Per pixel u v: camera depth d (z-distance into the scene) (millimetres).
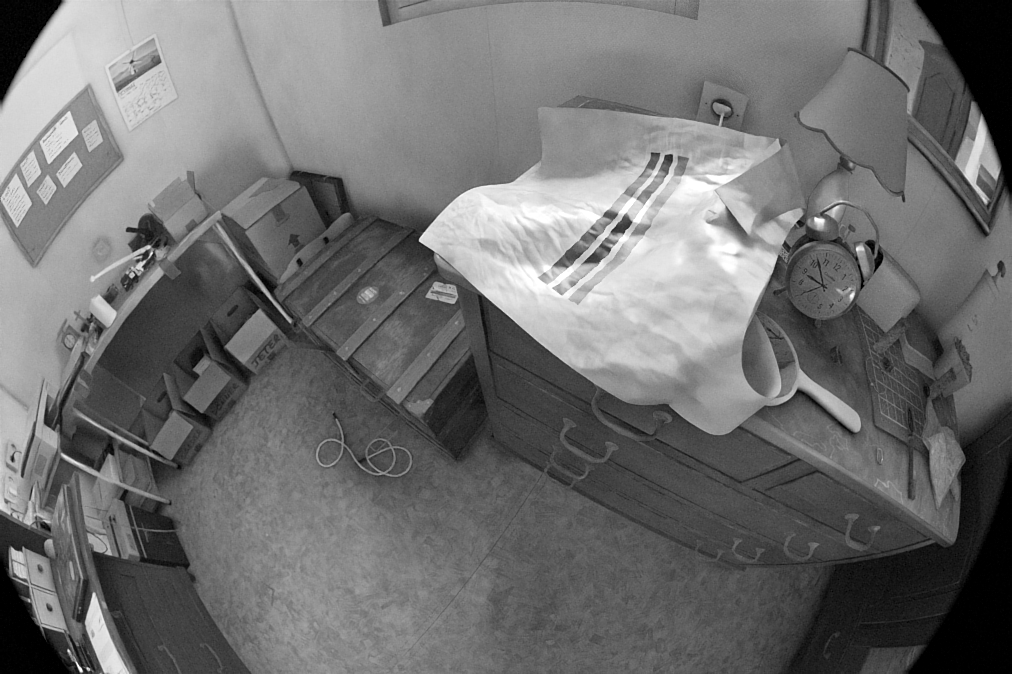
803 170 327
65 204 382
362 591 771
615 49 399
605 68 442
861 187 244
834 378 211
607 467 574
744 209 202
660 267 246
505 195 363
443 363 706
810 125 188
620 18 342
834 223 177
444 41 552
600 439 490
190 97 766
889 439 145
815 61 173
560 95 542
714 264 201
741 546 482
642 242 296
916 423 130
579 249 321
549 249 324
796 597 495
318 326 808
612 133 357
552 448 688
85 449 622
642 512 688
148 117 623
